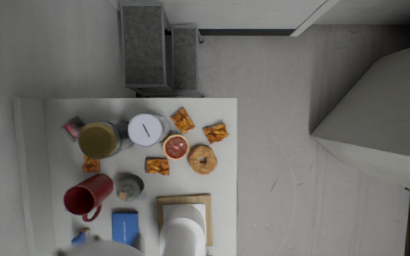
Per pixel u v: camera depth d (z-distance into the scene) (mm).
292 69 1422
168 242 428
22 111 466
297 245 1556
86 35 768
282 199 1515
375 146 901
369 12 1231
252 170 1487
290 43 1404
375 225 1556
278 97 1439
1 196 442
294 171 1496
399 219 1556
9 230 459
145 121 437
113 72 992
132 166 550
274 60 1412
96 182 493
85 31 762
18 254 481
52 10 597
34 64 532
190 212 510
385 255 1584
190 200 551
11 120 467
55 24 608
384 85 1150
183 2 982
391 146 833
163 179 556
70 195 476
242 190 1500
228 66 1408
